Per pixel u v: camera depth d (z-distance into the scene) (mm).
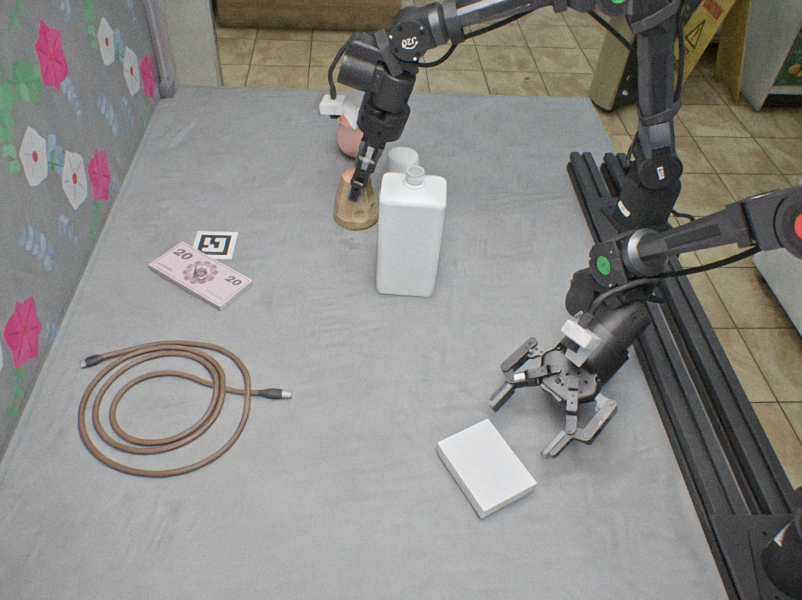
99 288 982
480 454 787
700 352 901
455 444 794
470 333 957
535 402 876
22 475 764
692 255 2462
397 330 954
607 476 803
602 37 3805
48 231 887
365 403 861
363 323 960
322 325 953
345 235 1098
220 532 729
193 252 1032
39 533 717
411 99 1431
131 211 1113
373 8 3597
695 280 2364
